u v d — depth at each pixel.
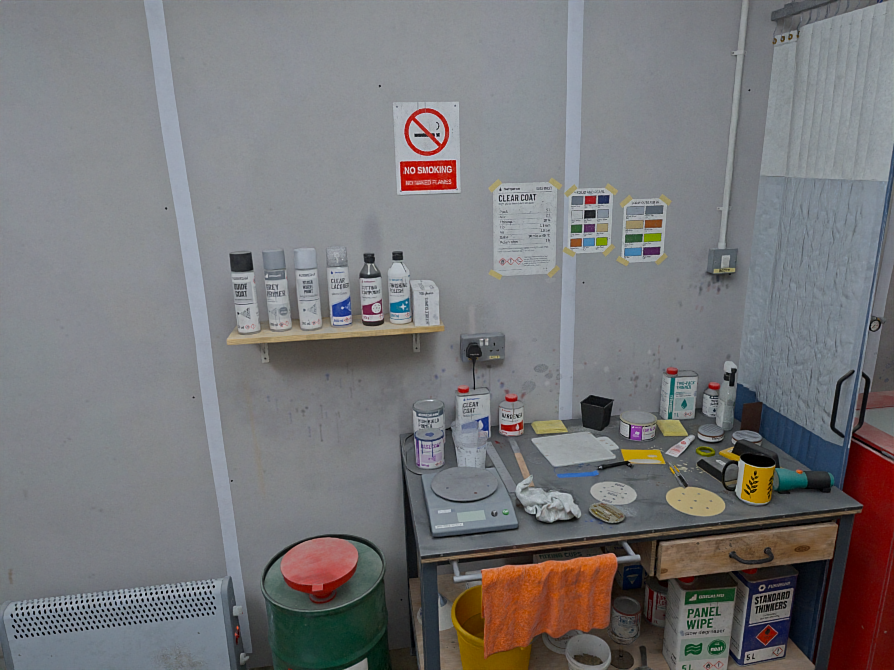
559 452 1.984
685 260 2.146
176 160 1.821
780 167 1.992
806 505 1.664
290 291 1.975
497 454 1.988
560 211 2.034
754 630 1.853
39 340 1.902
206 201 1.865
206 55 1.760
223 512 2.145
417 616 2.121
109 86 1.745
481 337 2.062
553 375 2.190
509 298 2.089
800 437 1.939
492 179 1.973
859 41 1.622
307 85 1.820
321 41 1.793
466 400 2.052
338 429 2.126
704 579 1.818
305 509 2.189
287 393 2.064
